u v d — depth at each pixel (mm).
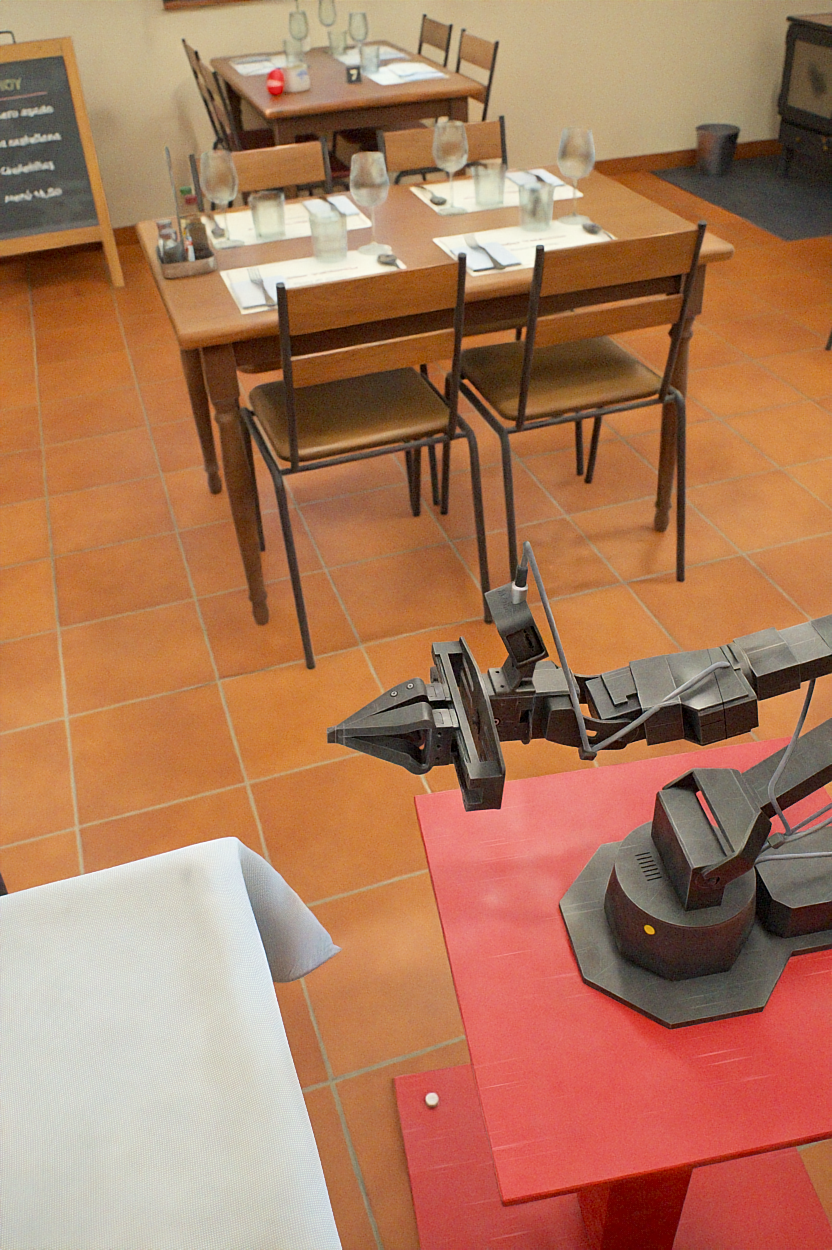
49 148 4117
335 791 2054
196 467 3112
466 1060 1596
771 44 5272
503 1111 850
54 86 4044
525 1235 1378
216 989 852
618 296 2296
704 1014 901
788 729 2134
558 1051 890
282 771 2103
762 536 2694
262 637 2451
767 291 4035
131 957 886
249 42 4523
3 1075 804
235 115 4533
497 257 2216
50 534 2852
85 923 914
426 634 2433
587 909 994
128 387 3583
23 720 2256
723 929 895
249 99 3757
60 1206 723
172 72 4493
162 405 3458
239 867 973
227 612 2534
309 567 2670
